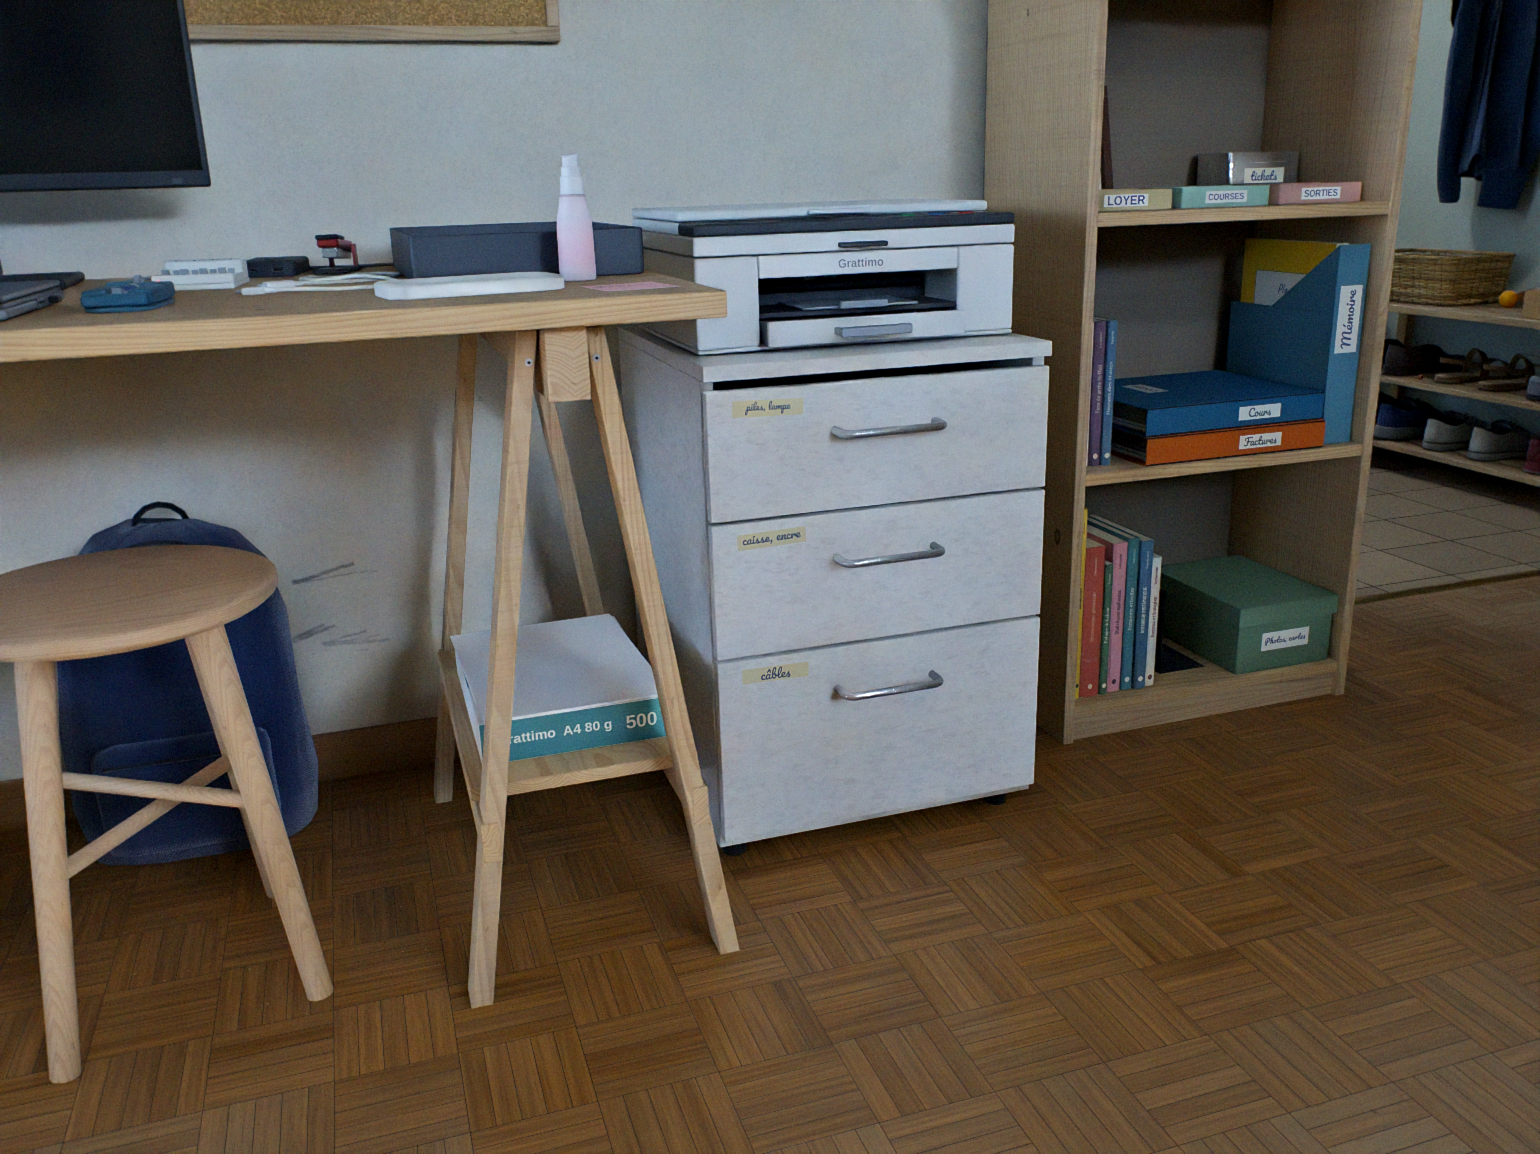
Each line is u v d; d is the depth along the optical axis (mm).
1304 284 1965
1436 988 1352
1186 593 2125
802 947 1454
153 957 1470
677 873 1616
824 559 1530
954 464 1551
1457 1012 1313
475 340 1656
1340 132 1938
